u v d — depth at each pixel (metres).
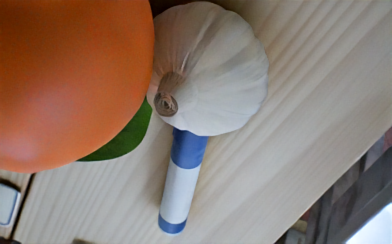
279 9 0.311
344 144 0.366
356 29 0.309
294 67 0.334
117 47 0.253
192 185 0.401
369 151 0.606
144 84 0.277
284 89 0.347
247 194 0.418
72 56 0.242
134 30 0.260
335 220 0.540
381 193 0.472
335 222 0.538
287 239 1.888
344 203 0.536
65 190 0.463
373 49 0.315
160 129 0.393
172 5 0.324
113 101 0.261
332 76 0.333
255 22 0.320
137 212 0.462
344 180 0.580
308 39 0.320
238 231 0.450
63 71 0.242
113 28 0.250
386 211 0.463
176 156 0.380
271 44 0.327
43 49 0.237
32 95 0.240
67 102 0.246
